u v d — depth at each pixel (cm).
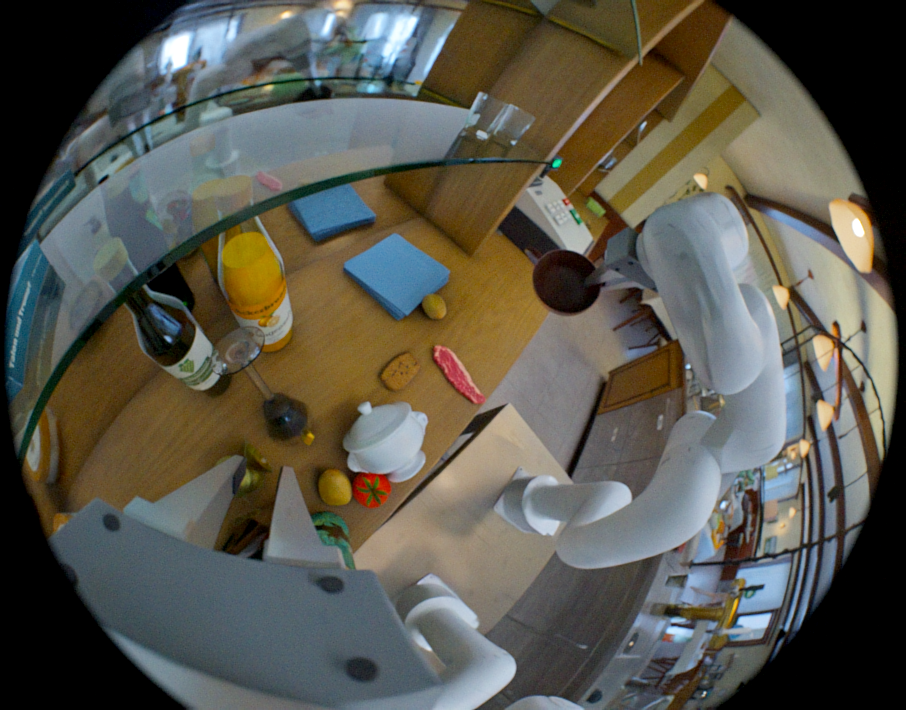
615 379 191.7
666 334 347.0
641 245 21.1
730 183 144.2
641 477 99.0
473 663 15.5
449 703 9.5
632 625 37.7
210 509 5.9
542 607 74.3
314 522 24.1
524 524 46.5
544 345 199.8
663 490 15.9
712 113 51.5
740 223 9.9
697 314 13.3
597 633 44.8
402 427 30.6
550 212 67.4
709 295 11.7
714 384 13.6
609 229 170.5
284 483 10.9
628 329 289.9
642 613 40.7
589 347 228.4
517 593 42.9
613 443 138.1
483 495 51.3
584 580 74.0
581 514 31.4
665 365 144.7
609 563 20.2
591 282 34.9
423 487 47.9
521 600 85.8
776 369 10.0
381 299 47.7
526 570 46.5
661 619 41.4
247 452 24.3
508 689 36.7
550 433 167.6
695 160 88.5
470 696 10.5
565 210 78.5
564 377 195.6
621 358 251.3
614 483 34.6
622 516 19.0
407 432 31.6
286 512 8.0
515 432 61.1
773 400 10.2
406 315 48.1
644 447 112.8
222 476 8.4
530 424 163.6
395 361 44.3
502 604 40.5
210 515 5.7
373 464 29.6
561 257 38.7
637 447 117.6
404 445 30.6
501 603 40.6
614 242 24.8
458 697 10.4
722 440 14.9
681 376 122.6
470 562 43.4
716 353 12.5
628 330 288.7
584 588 70.0
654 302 206.5
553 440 166.3
